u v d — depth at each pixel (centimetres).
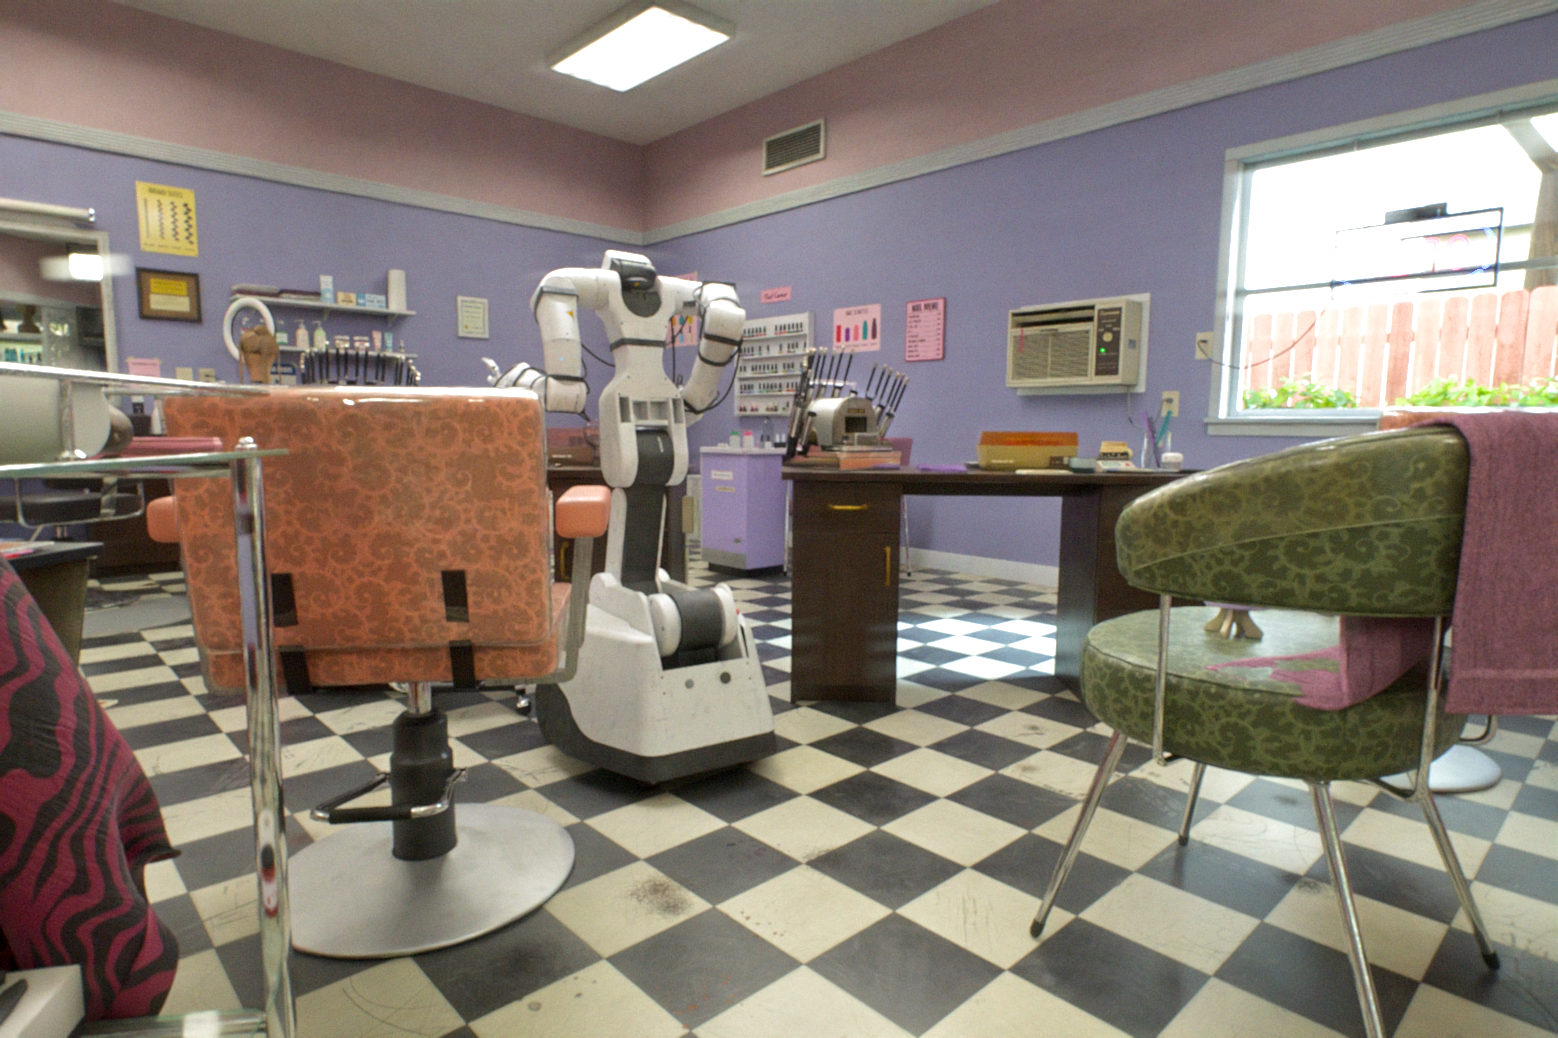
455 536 137.3
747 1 492.5
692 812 199.0
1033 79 477.9
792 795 208.7
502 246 670.4
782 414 642.2
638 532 238.9
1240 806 204.6
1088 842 185.8
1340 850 119.3
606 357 742.2
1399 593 105.9
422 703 165.7
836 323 597.3
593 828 190.7
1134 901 163.0
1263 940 150.8
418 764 163.1
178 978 138.0
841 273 590.9
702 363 229.0
